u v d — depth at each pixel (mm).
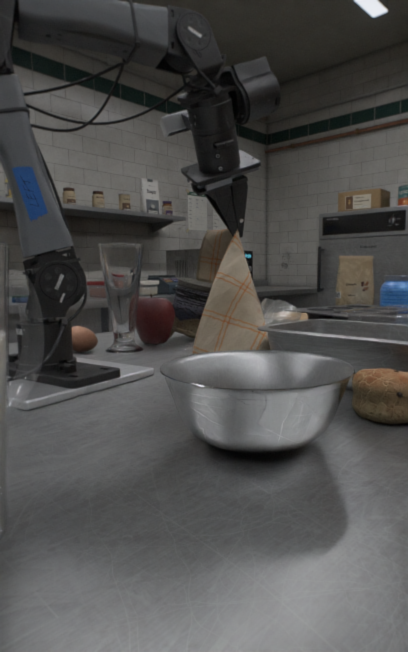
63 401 489
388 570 208
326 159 3862
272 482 297
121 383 561
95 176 3008
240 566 212
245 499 275
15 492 286
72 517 256
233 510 263
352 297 1596
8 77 499
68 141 2853
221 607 186
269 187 4287
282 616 181
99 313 2352
